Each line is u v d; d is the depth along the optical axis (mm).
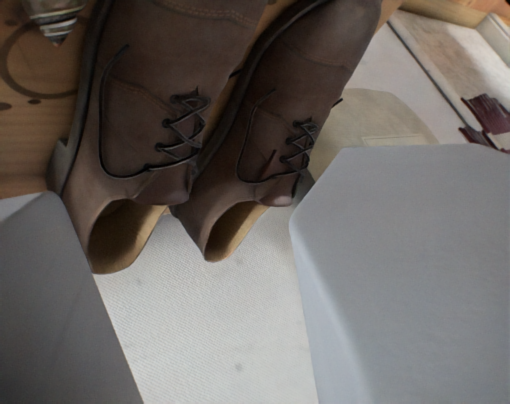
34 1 271
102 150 355
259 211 530
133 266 562
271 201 462
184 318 557
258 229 696
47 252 60
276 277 662
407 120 880
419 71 1350
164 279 573
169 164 345
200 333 557
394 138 805
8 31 304
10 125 368
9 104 351
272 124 436
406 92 1226
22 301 52
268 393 558
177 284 578
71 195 403
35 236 58
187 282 586
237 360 561
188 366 527
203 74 334
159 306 550
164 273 577
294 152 451
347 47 404
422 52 1404
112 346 75
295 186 484
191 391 513
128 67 316
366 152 55
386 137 793
